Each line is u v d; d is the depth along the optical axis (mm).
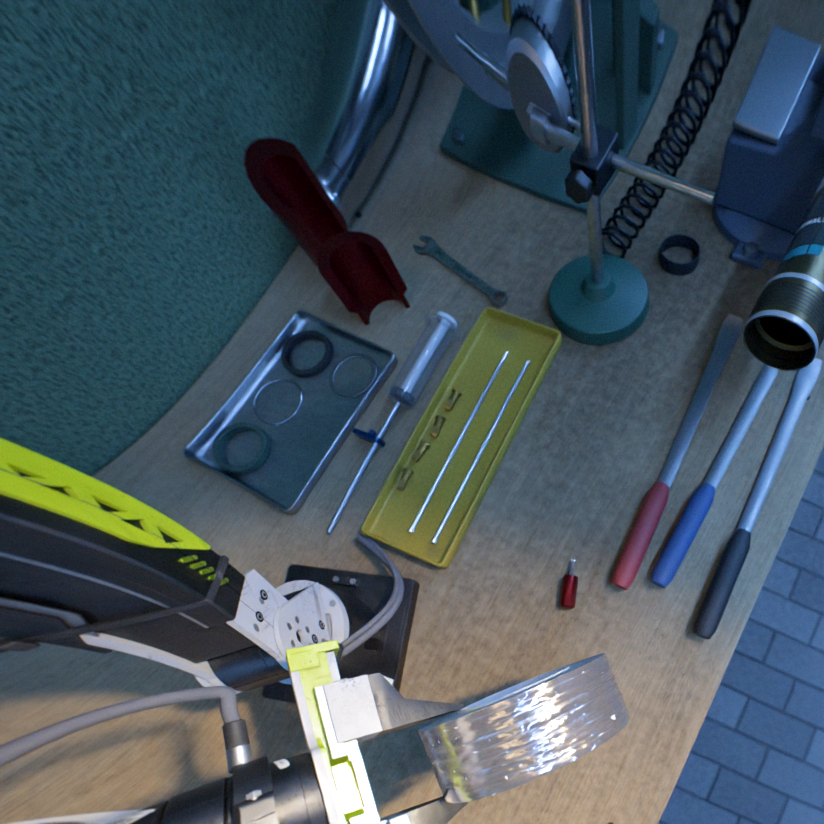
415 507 543
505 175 631
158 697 277
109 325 525
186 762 490
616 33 563
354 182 593
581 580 531
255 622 339
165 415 566
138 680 506
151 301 538
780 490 552
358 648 462
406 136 648
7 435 518
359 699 311
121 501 274
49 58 498
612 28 635
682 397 574
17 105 490
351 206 599
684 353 586
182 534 295
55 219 500
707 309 598
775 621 1428
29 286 499
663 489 532
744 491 552
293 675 304
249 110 570
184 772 488
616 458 559
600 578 531
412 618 519
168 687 505
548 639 518
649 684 509
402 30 619
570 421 567
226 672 353
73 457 542
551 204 631
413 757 493
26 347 506
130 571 271
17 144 490
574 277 578
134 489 548
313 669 311
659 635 519
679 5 682
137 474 551
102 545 260
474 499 529
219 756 491
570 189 422
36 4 496
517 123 646
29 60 493
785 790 1336
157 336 546
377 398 572
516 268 610
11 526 247
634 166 423
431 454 555
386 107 609
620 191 636
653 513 522
